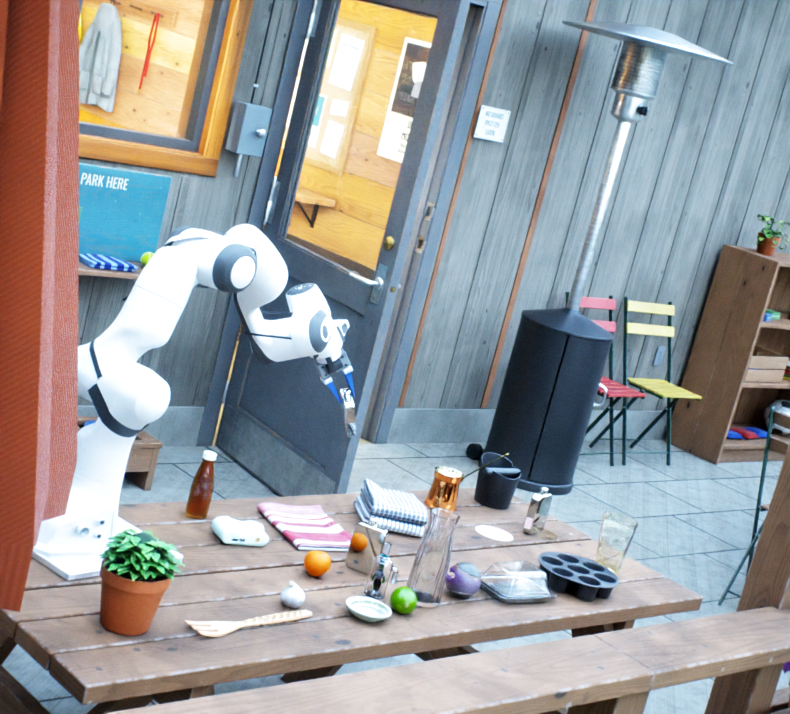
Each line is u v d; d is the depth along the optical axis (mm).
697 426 8578
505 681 2222
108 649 2604
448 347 7283
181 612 2832
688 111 7951
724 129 8216
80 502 2953
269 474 6070
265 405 6165
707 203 8334
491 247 7258
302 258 6000
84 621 2691
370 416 7130
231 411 6358
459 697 2126
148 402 2887
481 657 2287
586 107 7394
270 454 6076
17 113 1840
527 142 7189
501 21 6803
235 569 3120
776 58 8325
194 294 6139
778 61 8347
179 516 3336
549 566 3490
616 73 6788
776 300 9044
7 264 1864
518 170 7210
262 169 6149
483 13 6709
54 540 2921
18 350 1875
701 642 2596
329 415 5776
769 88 8373
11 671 4030
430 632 3039
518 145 7153
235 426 6321
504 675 2242
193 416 6336
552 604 3378
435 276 7050
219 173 6028
